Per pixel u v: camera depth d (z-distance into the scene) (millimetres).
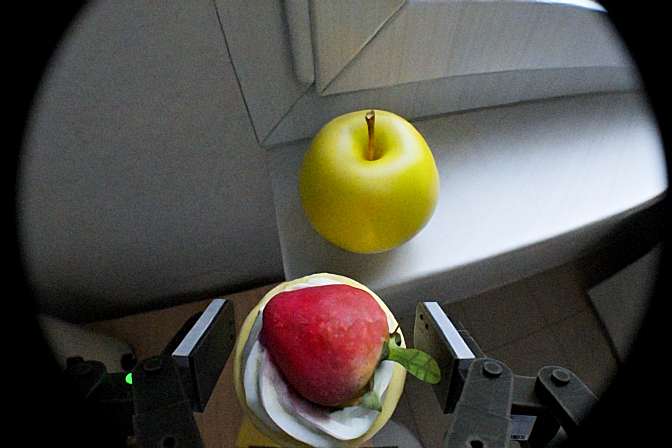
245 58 189
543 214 213
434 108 272
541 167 241
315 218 158
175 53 173
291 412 94
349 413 94
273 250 421
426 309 107
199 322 93
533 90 283
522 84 272
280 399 95
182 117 212
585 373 950
